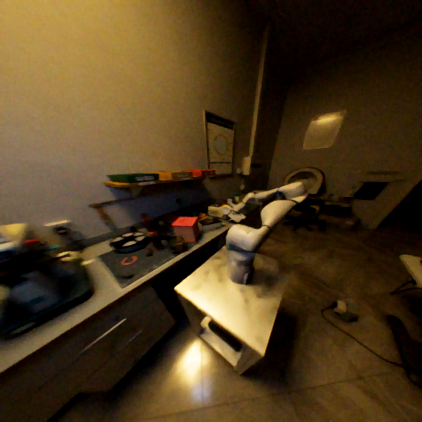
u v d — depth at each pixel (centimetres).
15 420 49.4
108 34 57.9
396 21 126.1
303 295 119.2
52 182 61.6
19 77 46.9
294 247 187.7
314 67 178.5
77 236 76.1
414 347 81.0
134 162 83.9
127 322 58.5
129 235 82.4
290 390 69.5
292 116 217.3
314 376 73.8
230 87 119.2
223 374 75.6
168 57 77.0
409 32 133.3
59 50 50.7
